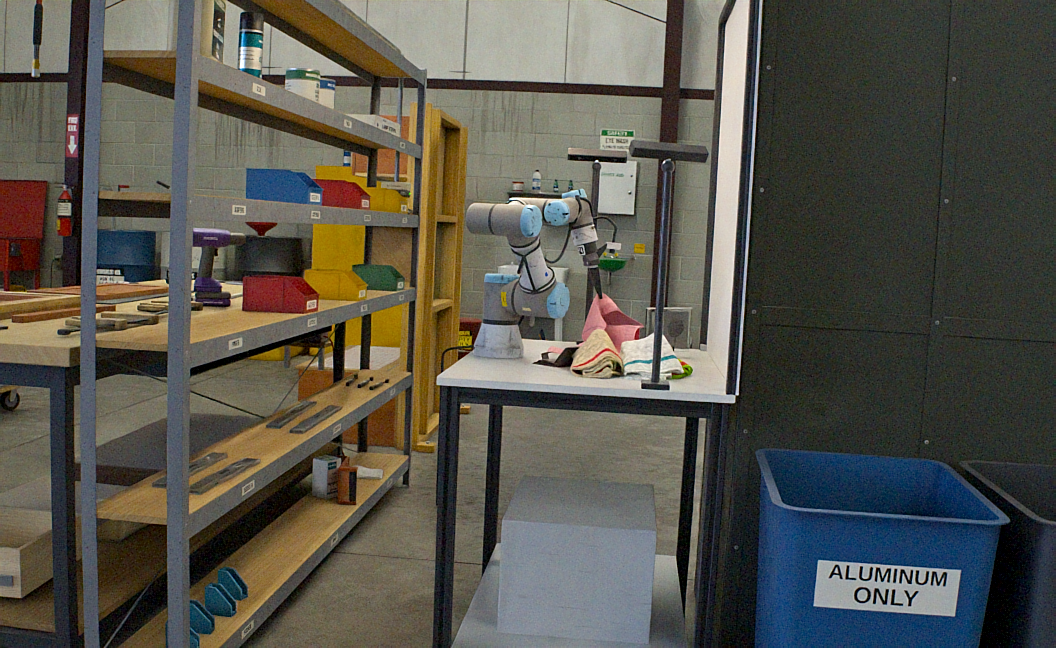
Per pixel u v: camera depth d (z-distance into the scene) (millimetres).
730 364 2111
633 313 8958
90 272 2109
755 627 2317
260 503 3525
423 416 5516
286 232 9146
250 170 2924
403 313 5217
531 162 8908
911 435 2406
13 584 2392
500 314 2542
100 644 2667
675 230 8860
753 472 2446
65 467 2209
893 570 1810
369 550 3629
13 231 9223
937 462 2267
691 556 3750
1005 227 2342
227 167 9137
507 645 2294
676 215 8848
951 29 2306
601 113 8822
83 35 8878
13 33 9356
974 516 1956
